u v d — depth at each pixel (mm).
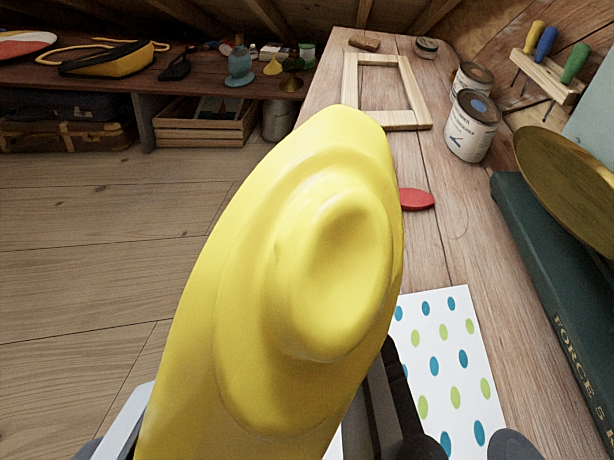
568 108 436
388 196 57
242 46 995
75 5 1117
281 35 1454
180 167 993
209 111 1176
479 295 283
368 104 552
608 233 272
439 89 677
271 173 62
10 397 506
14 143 893
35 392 516
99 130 942
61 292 643
